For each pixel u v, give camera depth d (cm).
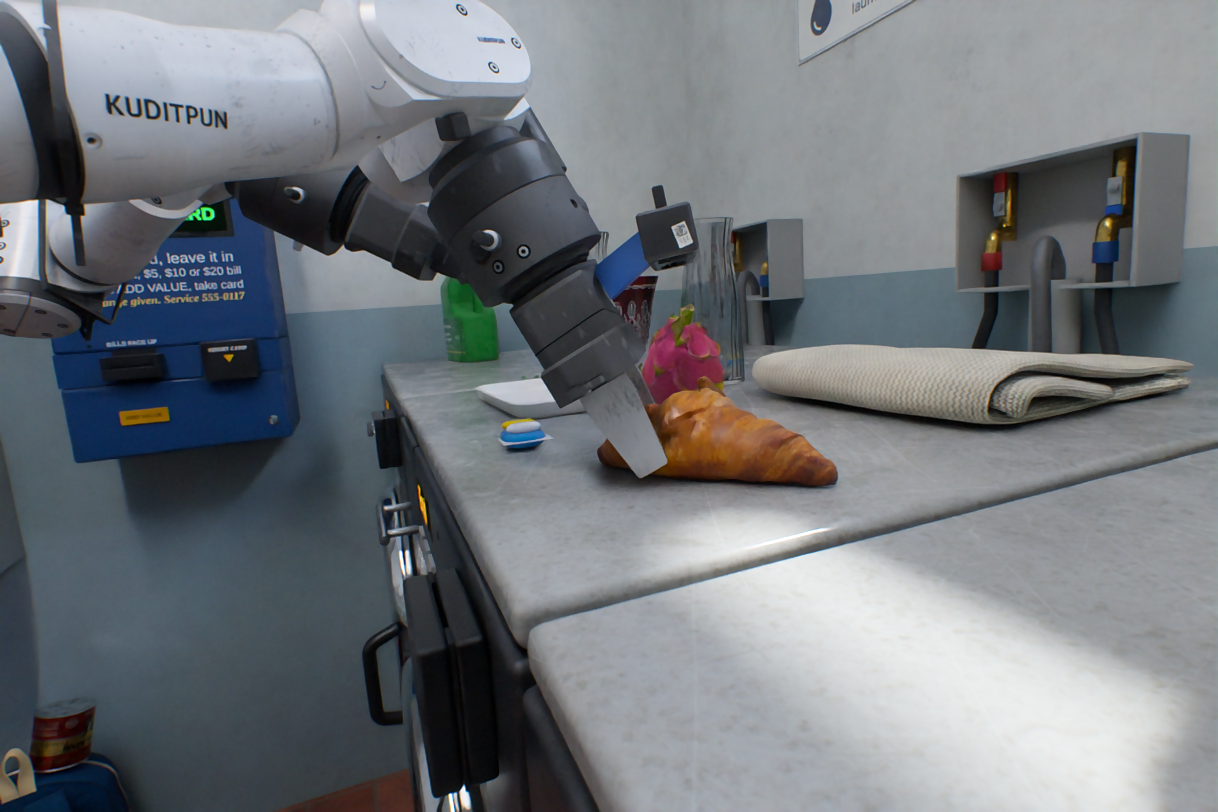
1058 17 85.6
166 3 130.8
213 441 124.5
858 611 22.7
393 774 166.3
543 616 25.3
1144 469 36.3
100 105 23.3
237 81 27.3
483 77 34.6
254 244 123.5
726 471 37.8
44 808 116.5
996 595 23.2
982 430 47.9
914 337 113.9
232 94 27.2
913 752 15.8
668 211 33.9
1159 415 48.9
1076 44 83.9
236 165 28.9
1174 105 75.0
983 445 43.7
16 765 135.4
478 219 36.6
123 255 56.9
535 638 22.7
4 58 21.2
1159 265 74.3
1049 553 26.4
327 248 51.9
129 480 137.5
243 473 145.7
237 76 27.4
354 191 50.0
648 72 172.2
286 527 150.4
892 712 17.3
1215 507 30.1
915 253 111.6
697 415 38.8
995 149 95.9
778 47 138.7
